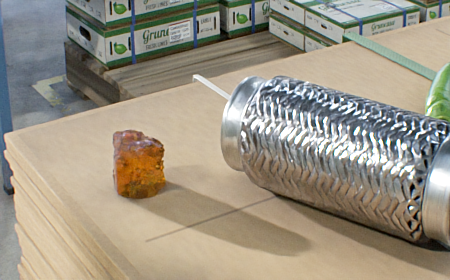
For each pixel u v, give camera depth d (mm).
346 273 643
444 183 623
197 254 668
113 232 696
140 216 716
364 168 651
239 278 641
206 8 2947
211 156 802
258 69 971
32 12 3808
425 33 1060
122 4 2774
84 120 870
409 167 632
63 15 3762
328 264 654
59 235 778
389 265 650
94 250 697
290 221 706
